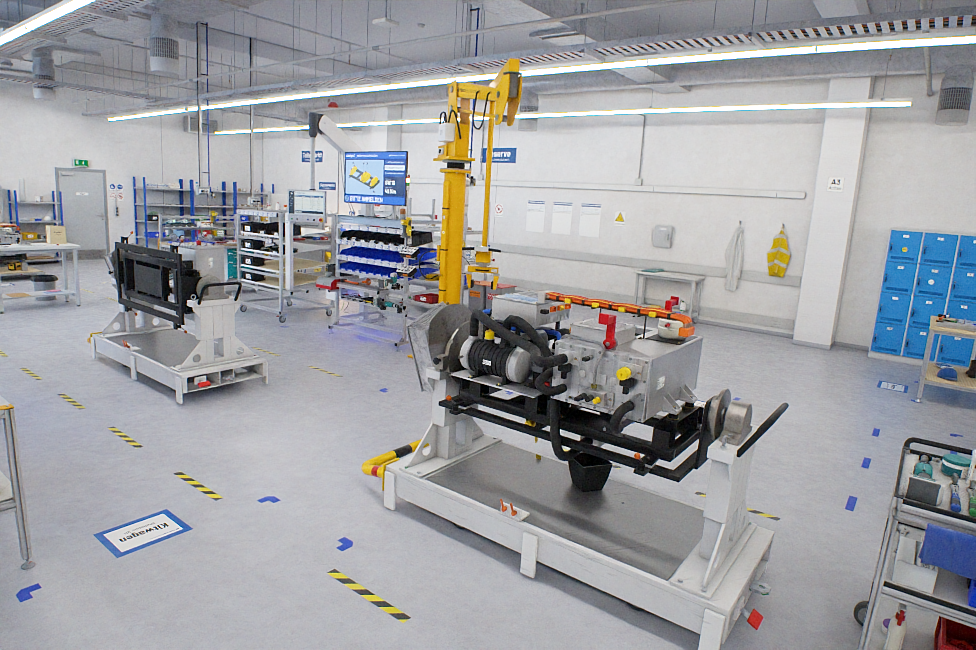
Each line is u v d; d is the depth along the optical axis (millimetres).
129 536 3078
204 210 16084
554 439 2814
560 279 11728
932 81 7810
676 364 2765
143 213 14837
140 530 3141
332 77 7749
